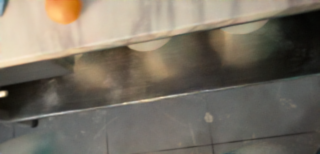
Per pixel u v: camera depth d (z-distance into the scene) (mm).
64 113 1406
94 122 1580
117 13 663
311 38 1250
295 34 1265
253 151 98
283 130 1404
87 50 688
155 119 1523
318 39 1244
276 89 1440
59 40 678
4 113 1425
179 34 693
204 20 624
